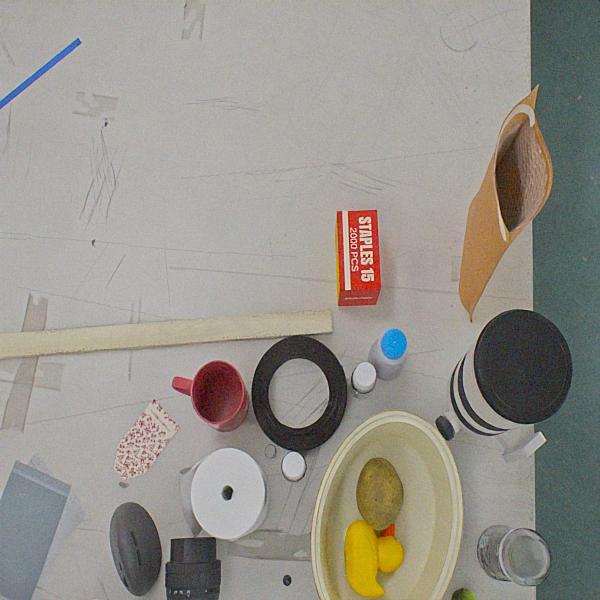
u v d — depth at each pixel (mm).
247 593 1055
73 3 1294
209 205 1198
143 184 1209
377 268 1077
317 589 965
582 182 1958
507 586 1049
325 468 1094
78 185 1212
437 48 1255
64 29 1282
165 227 1191
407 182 1198
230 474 963
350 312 1149
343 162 1210
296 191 1200
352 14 1275
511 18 1265
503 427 894
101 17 1286
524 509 1073
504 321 847
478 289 1048
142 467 1100
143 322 1154
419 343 1135
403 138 1217
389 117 1227
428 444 1038
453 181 1197
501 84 1236
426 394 1116
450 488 1004
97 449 1109
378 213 1187
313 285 1161
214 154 1219
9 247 1189
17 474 1103
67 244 1188
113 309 1160
